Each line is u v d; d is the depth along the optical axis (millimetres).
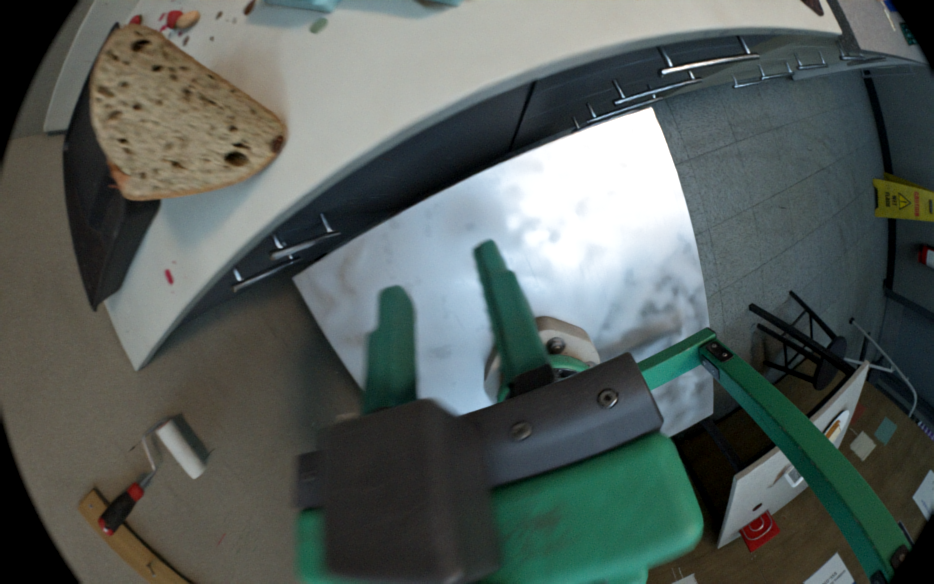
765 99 824
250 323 661
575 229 387
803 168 901
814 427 145
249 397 566
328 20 155
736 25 135
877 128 643
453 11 156
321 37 160
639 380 60
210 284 247
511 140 662
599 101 550
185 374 419
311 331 894
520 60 169
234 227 211
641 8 145
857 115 683
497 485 59
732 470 1044
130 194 86
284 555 405
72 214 146
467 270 410
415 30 162
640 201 371
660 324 426
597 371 66
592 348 391
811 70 567
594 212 379
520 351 92
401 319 136
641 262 397
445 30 162
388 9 155
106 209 194
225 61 159
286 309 819
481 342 443
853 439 598
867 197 856
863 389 717
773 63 413
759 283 1111
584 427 59
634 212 376
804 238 1016
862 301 1095
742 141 913
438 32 163
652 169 356
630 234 386
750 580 500
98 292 172
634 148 348
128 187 83
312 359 845
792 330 846
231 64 161
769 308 1149
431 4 154
